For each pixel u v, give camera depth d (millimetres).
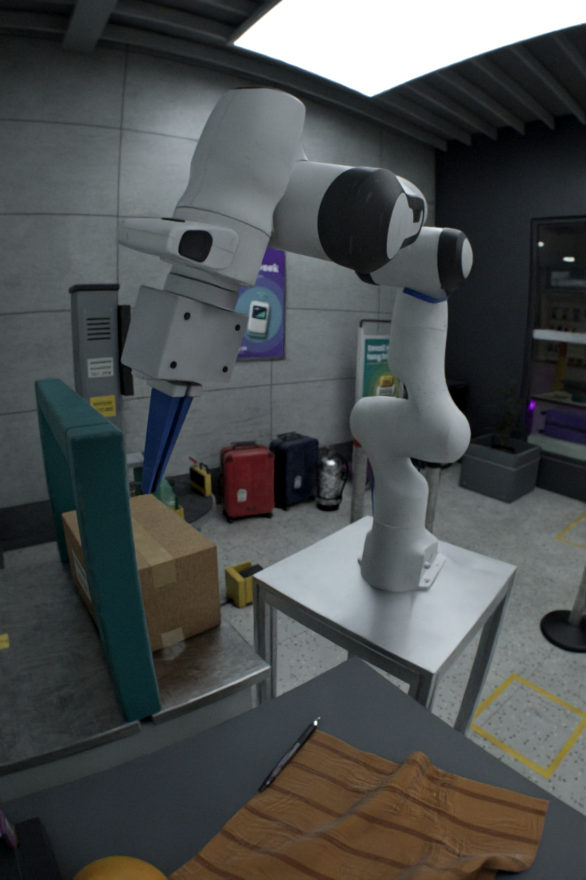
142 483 422
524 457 3439
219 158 315
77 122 2235
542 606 2099
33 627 847
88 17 1726
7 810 353
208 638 873
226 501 3079
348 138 3431
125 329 1368
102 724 627
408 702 567
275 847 356
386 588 888
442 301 773
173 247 294
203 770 456
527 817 363
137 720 647
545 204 3284
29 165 2151
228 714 788
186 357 366
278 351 3477
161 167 2627
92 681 721
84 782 415
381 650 721
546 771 1154
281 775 453
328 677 624
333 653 1861
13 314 2326
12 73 1908
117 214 2548
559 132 2994
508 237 3651
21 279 2306
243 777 449
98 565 559
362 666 646
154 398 397
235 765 466
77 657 778
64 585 1018
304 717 547
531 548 2721
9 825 295
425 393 790
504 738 1329
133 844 347
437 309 780
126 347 359
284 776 451
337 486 3322
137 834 360
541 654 1746
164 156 2617
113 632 590
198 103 2639
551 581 2322
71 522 933
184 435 3178
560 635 1807
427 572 936
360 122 3465
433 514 1765
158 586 799
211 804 409
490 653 990
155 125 2521
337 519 3232
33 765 540
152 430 404
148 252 325
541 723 1367
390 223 359
